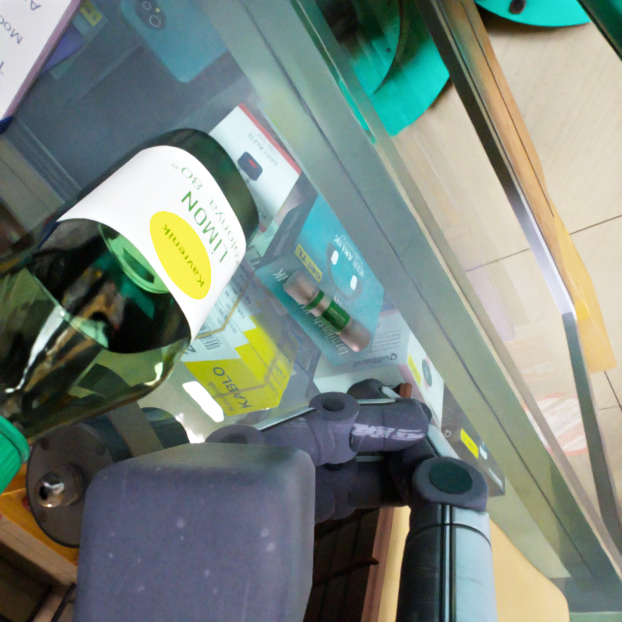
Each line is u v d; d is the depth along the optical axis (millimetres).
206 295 199
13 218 292
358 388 191
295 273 266
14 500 536
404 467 156
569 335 636
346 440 158
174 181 197
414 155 545
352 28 523
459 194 603
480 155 572
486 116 561
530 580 369
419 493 142
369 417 158
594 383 1466
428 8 498
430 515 133
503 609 326
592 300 1121
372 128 226
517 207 598
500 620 318
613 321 1329
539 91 1045
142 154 210
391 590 264
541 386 1112
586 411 545
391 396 186
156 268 175
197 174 209
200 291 195
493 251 638
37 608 3713
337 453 160
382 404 162
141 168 196
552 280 645
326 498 163
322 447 153
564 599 395
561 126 1075
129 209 176
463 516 132
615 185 1121
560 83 1027
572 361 604
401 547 281
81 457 306
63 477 294
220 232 213
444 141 548
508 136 685
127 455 306
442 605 110
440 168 578
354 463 171
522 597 351
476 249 611
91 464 303
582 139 1080
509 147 653
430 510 135
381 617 256
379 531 230
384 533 230
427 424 162
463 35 621
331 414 158
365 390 189
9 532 3369
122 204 177
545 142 1102
